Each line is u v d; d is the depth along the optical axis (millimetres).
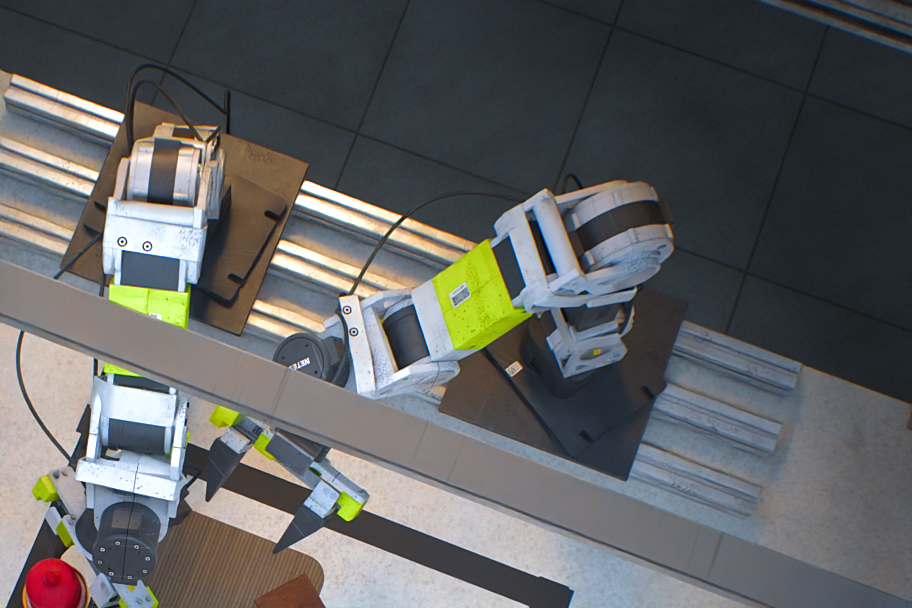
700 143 2624
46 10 2674
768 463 1697
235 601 1664
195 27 2667
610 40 2662
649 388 1667
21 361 1721
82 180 1737
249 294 1698
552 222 1313
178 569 1671
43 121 1772
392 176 2612
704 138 2626
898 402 1711
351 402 1037
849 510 1686
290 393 1038
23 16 2672
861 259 2582
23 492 1691
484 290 1374
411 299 1445
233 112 2636
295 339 1426
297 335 1425
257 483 1693
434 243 1722
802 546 1678
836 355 2548
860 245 2587
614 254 1324
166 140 1370
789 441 1702
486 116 2634
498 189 2607
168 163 1363
